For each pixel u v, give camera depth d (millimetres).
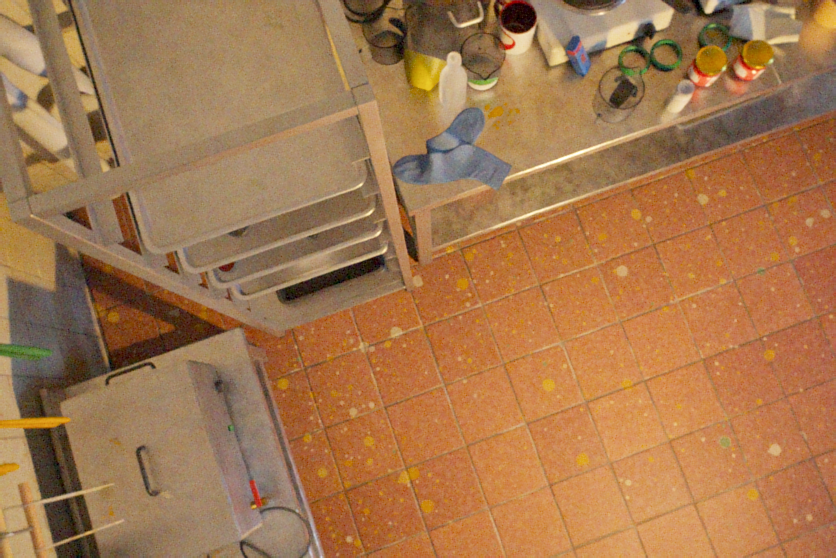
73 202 926
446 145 1679
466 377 2441
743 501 2369
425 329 2468
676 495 2373
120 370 2028
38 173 2218
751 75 1683
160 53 1374
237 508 1774
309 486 2378
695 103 1708
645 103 1708
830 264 2505
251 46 1376
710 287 2493
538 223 2531
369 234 1685
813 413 2418
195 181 1330
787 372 2442
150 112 1354
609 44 1706
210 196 1325
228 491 1752
